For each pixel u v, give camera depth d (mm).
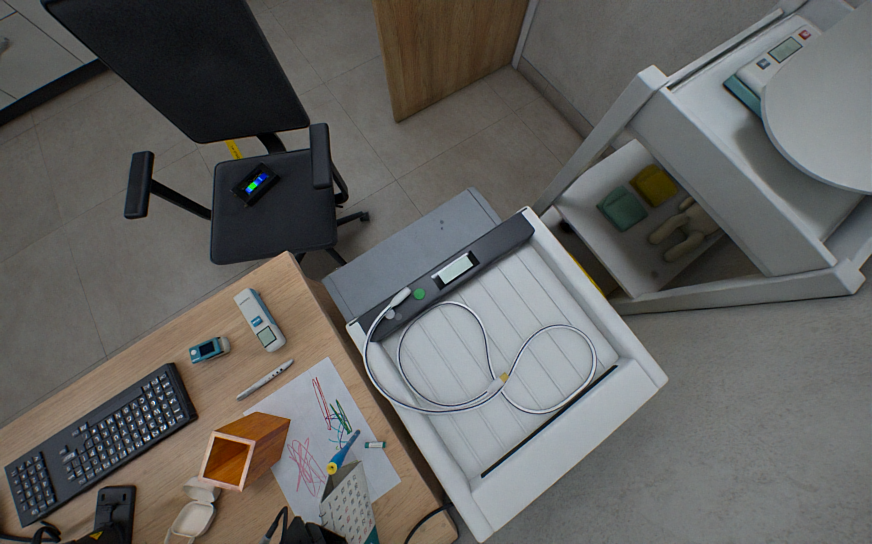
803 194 465
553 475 340
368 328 383
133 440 484
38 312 1283
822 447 252
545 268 437
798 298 442
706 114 508
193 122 798
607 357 403
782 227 422
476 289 428
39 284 1318
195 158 1504
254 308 525
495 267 437
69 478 463
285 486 489
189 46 618
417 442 348
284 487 488
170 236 1388
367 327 383
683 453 352
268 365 542
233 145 1525
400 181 1474
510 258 441
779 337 409
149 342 550
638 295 845
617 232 897
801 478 243
